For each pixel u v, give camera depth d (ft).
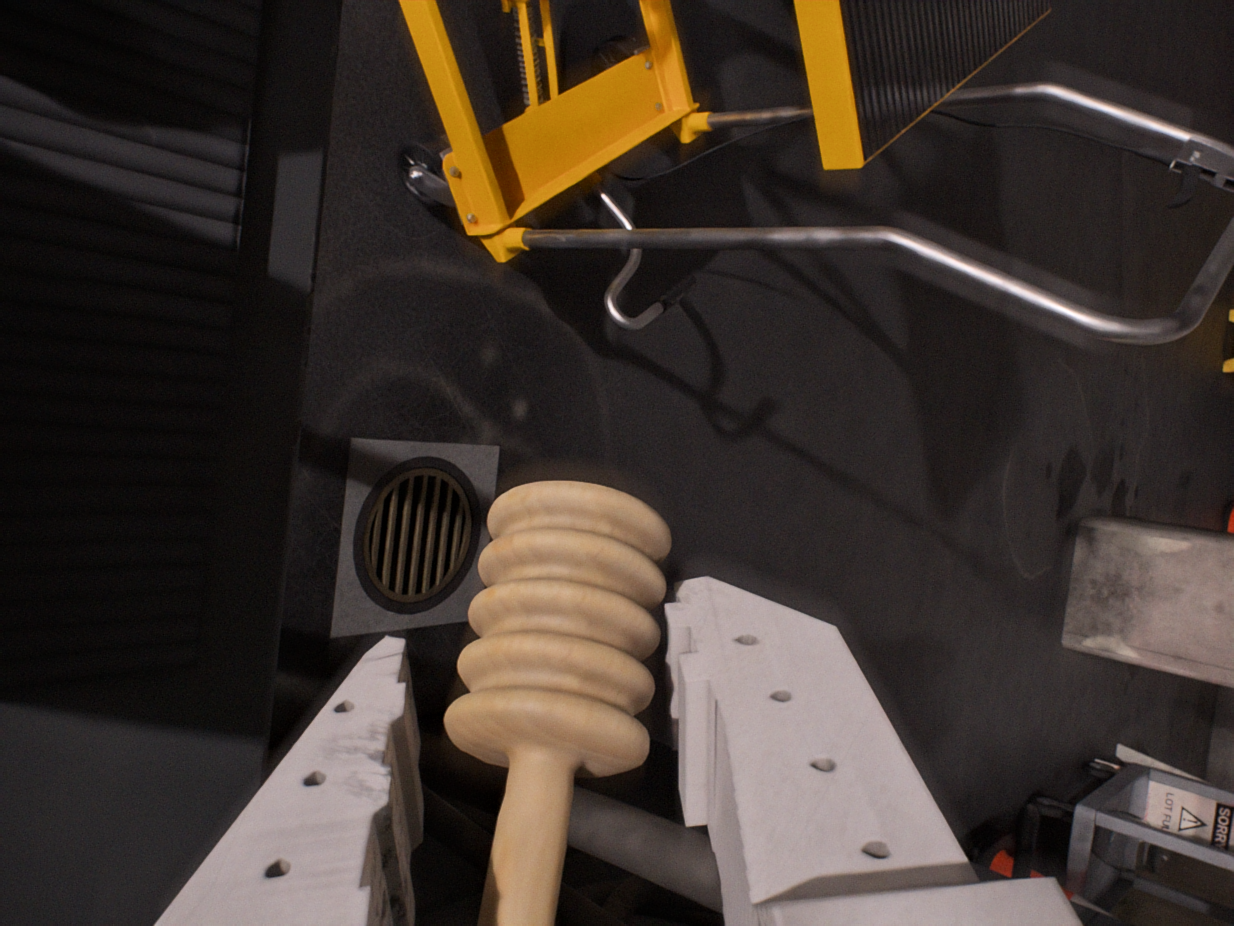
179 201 0.616
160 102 0.601
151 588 0.633
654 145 5.383
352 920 0.243
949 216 8.231
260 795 0.284
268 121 0.662
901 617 8.518
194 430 0.641
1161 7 11.758
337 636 4.255
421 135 4.067
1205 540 11.154
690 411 5.922
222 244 0.640
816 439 7.071
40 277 0.564
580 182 4.533
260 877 0.257
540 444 5.019
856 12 2.739
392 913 0.294
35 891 0.614
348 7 3.929
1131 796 13.120
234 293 0.659
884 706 8.484
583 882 3.277
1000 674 10.551
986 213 8.781
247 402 0.675
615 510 0.348
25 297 0.560
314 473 4.072
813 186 6.622
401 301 4.285
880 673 8.344
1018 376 9.860
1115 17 10.619
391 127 4.141
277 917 0.245
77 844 0.629
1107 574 11.711
